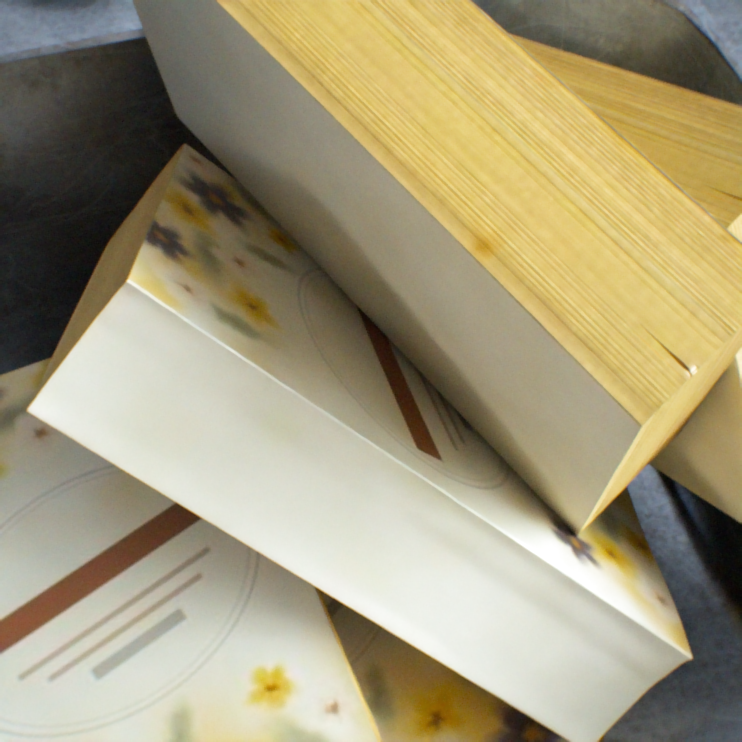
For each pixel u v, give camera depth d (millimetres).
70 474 354
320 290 346
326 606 341
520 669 320
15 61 378
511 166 242
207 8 269
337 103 251
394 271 293
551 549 312
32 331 459
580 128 245
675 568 427
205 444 289
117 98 398
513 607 313
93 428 285
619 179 241
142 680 318
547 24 420
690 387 246
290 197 328
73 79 389
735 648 408
